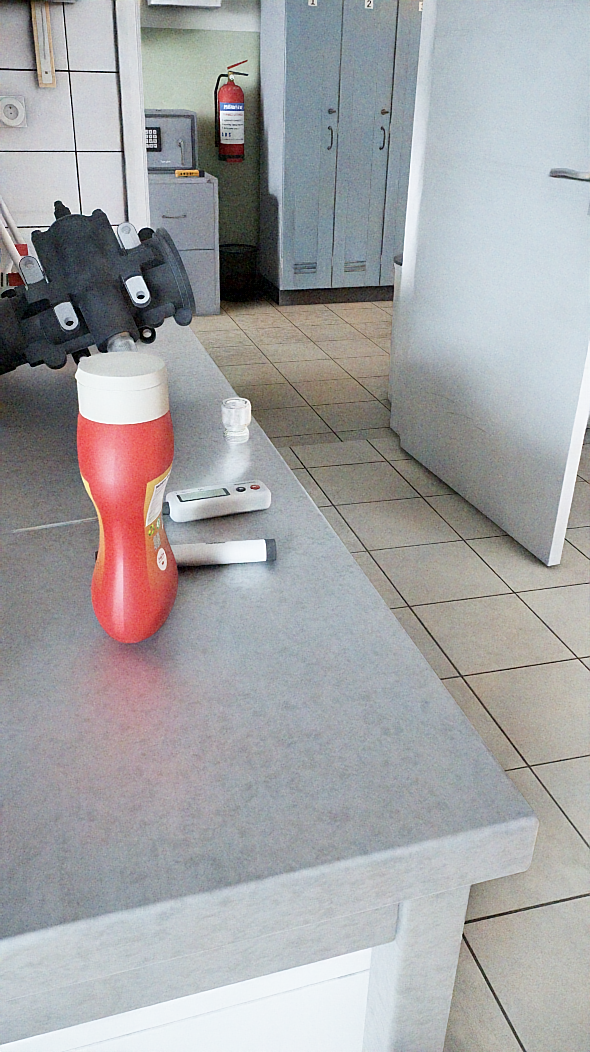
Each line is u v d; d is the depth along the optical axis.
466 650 2.066
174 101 4.795
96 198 2.498
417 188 2.888
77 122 2.396
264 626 0.591
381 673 0.548
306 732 0.498
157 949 0.403
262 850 0.422
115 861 0.414
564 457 2.276
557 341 2.234
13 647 0.563
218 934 0.411
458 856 0.437
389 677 0.545
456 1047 1.222
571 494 2.327
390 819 0.441
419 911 0.473
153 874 0.408
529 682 1.964
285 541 0.699
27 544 0.684
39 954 0.382
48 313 1.000
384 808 0.448
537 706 1.889
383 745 0.490
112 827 0.432
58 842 0.423
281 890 0.410
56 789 0.454
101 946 0.391
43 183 2.440
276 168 4.760
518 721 1.844
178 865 0.413
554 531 2.366
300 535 0.708
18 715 0.505
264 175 5.004
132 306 1.018
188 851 0.420
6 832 0.428
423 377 2.926
